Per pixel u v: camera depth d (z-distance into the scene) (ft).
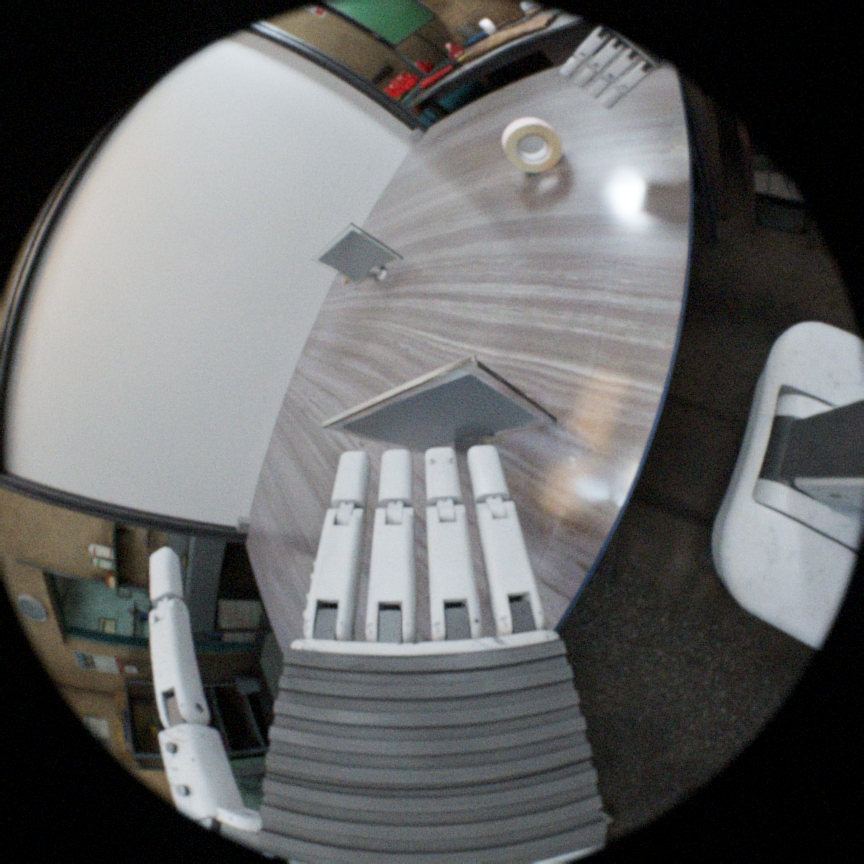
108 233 1.289
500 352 1.062
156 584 0.299
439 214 1.642
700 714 1.282
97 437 1.739
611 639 2.190
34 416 1.247
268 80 1.416
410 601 0.288
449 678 0.198
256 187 1.938
